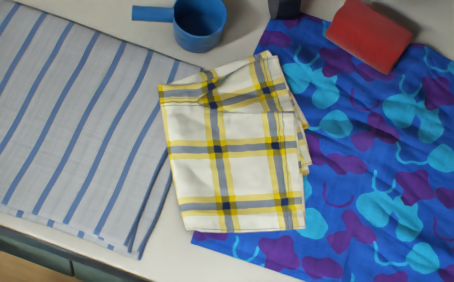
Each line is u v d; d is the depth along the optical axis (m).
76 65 1.002
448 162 1.011
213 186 0.962
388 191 0.990
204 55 1.032
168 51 1.029
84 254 0.928
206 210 0.952
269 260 0.945
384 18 1.013
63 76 0.996
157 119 0.986
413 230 0.975
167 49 1.030
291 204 0.969
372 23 1.006
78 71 1.000
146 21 1.002
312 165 0.992
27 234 0.932
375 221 0.974
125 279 0.949
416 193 0.992
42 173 0.950
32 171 0.949
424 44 1.048
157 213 0.949
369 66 1.048
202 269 0.934
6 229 0.932
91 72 1.001
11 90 0.983
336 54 1.050
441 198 0.993
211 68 1.026
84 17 1.034
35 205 0.933
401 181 0.996
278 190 0.973
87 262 0.939
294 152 0.988
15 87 0.985
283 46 1.046
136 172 0.960
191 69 1.015
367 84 1.039
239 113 0.997
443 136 1.023
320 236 0.961
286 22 1.059
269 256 0.946
